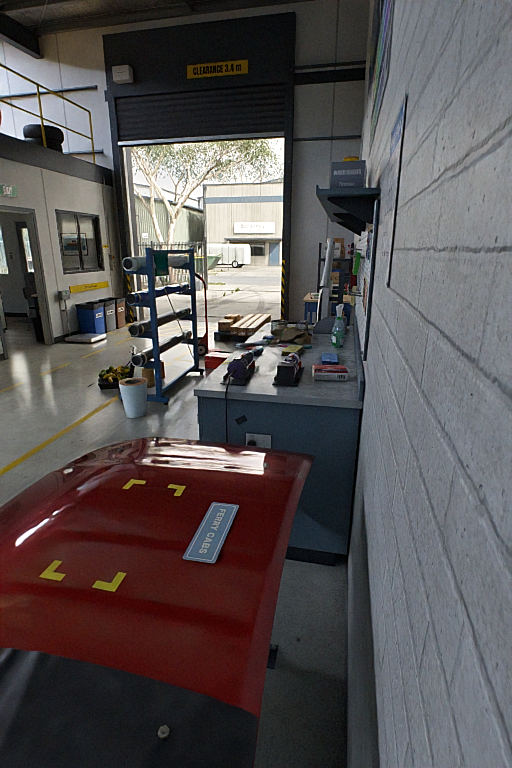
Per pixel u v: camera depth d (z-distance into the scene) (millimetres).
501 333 283
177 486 1171
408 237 752
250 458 1384
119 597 797
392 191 1032
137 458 1359
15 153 5783
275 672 1523
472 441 328
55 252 6754
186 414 3931
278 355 2448
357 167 1572
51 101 7985
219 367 2199
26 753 562
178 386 4735
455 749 311
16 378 5029
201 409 1909
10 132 8349
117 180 8005
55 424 3702
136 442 1518
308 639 1655
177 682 650
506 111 298
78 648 699
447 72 505
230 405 1867
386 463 849
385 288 1119
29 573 854
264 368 2181
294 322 8295
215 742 578
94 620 749
